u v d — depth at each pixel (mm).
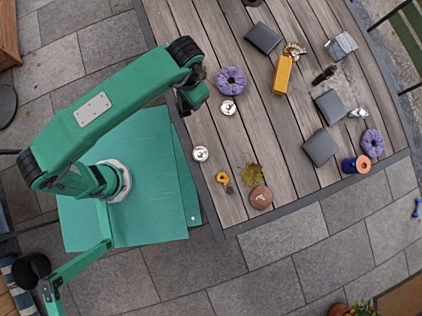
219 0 865
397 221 1549
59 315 446
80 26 1616
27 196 1502
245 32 855
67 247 940
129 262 1487
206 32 852
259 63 845
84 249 942
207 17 856
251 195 794
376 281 1507
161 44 842
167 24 850
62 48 1598
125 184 925
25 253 1467
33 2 1631
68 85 1574
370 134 808
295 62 848
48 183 410
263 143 820
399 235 1541
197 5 860
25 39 1600
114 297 1462
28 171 381
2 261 1337
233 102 830
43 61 1587
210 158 812
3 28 1376
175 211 966
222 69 812
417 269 1520
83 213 955
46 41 1601
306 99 838
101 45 1605
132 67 392
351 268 1513
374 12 1698
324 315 1480
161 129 992
